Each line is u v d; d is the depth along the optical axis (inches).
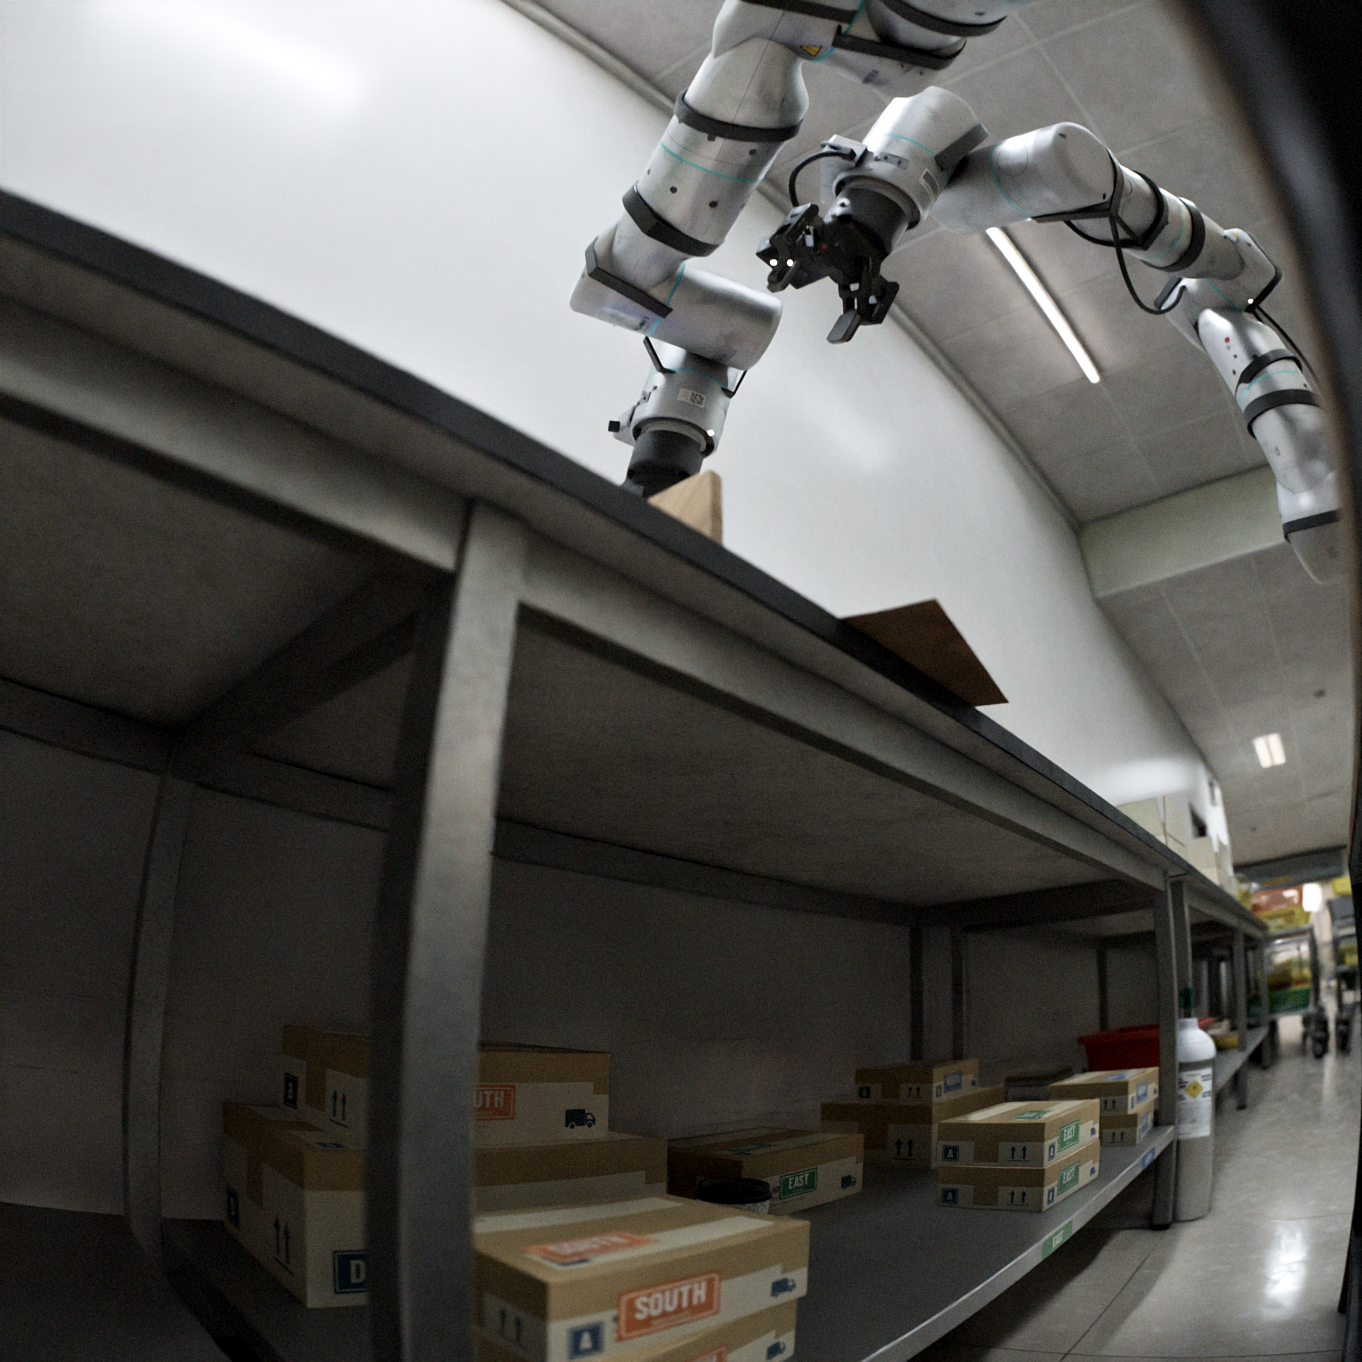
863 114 86.35
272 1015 31.13
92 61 29.47
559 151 65.02
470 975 11.70
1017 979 87.91
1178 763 220.34
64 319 9.00
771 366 81.67
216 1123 27.53
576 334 58.77
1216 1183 49.27
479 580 13.82
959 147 25.22
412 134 50.63
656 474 33.44
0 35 23.65
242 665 21.61
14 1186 20.06
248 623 19.13
